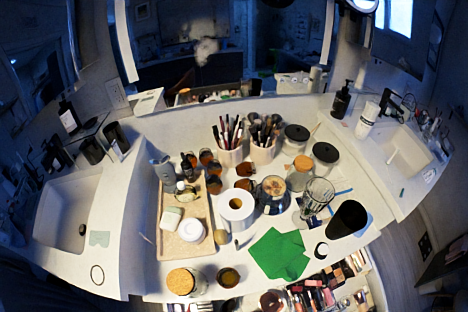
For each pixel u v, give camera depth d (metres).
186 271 0.293
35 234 0.214
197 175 0.614
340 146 0.601
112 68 0.368
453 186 0.560
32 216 0.244
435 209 0.833
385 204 0.397
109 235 0.300
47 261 0.166
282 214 0.511
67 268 0.195
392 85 0.637
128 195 0.393
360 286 0.399
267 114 0.605
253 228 0.482
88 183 0.496
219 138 0.571
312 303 0.373
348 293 0.393
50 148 0.370
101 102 0.431
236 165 0.645
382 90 0.658
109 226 0.316
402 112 0.503
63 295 0.319
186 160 0.512
